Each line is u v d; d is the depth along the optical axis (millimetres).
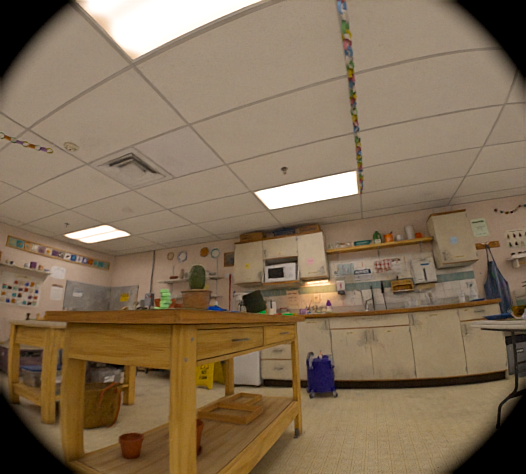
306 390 2982
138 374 4159
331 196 3315
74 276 4818
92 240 4693
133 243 4921
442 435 1481
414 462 1214
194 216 3788
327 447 1548
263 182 2931
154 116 1934
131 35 1319
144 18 1236
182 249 5157
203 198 3259
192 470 721
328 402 2534
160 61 1497
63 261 4651
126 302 5266
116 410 1975
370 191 3206
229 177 2812
